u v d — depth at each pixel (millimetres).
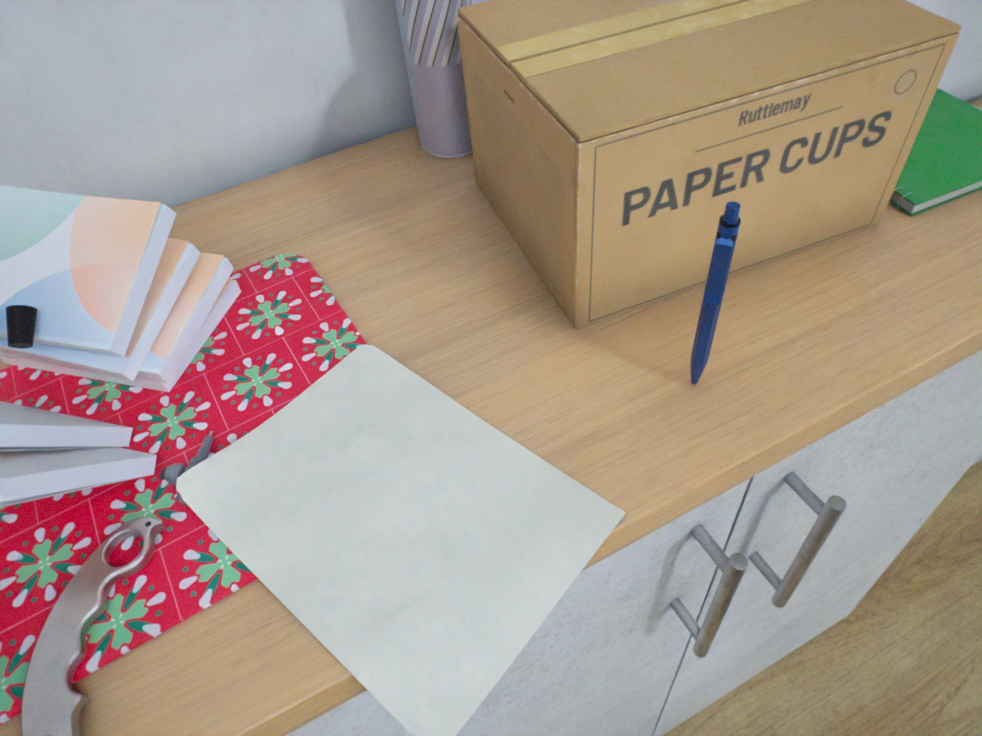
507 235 553
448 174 618
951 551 1260
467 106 548
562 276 464
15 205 465
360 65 633
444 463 407
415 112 622
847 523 680
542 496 390
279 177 638
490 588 357
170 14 536
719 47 420
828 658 1155
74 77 534
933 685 1115
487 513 386
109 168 589
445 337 482
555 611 448
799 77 393
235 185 652
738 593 657
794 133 423
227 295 512
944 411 576
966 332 447
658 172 403
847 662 1149
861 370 433
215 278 487
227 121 610
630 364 452
